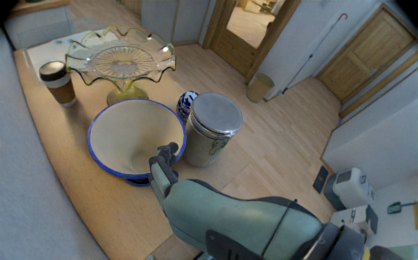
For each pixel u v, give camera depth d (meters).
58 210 0.195
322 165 1.929
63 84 0.281
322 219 1.543
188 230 0.108
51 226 0.149
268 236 0.076
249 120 1.821
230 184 1.373
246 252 0.080
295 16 1.272
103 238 0.259
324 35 1.370
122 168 0.235
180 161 0.376
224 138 0.284
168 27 1.783
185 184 0.106
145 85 0.447
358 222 1.208
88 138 0.200
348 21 1.546
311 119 2.373
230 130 0.270
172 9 1.571
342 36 2.136
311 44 1.340
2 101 0.171
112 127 0.250
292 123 2.109
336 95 3.397
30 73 0.339
